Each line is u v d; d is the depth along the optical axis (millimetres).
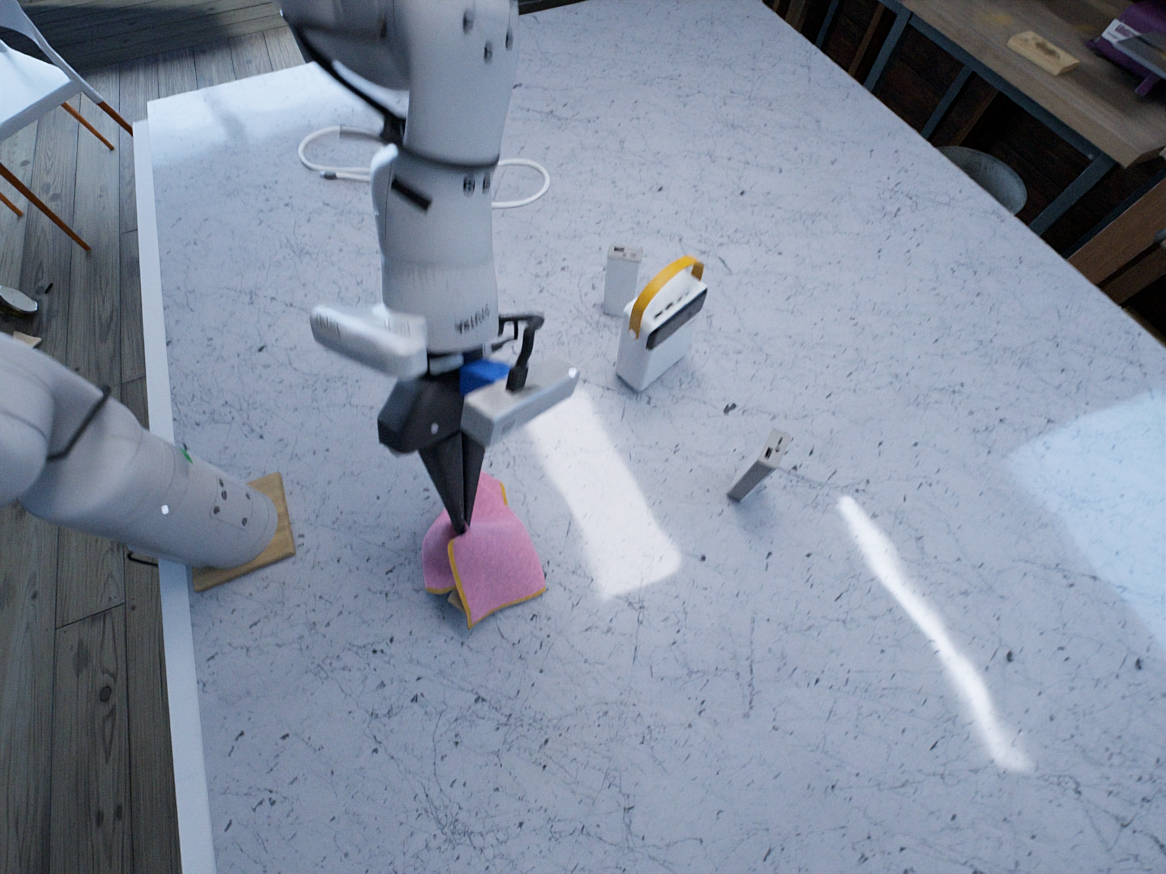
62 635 1327
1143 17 1062
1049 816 443
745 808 446
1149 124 1041
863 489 581
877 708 481
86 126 2108
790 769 459
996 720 477
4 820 1146
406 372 265
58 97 1688
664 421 620
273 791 451
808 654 503
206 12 2762
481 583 465
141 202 798
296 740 468
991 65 1186
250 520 504
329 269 730
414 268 280
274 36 2646
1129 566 542
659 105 909
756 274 727
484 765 460
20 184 1700
